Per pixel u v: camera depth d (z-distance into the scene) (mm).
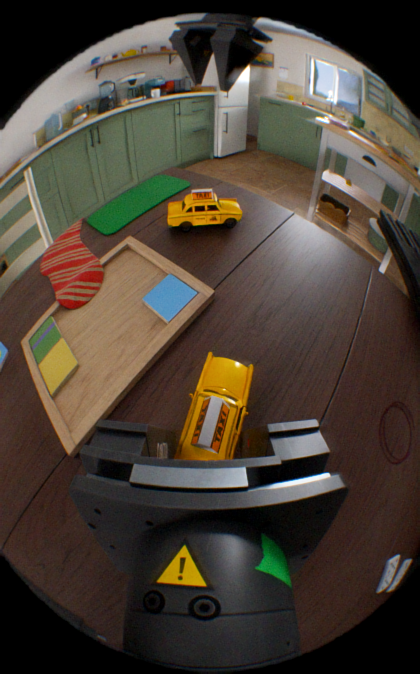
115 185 1741
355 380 234
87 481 63
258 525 64
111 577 130
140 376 233
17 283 324
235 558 50
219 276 308
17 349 250
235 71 158
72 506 162
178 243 345
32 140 986
